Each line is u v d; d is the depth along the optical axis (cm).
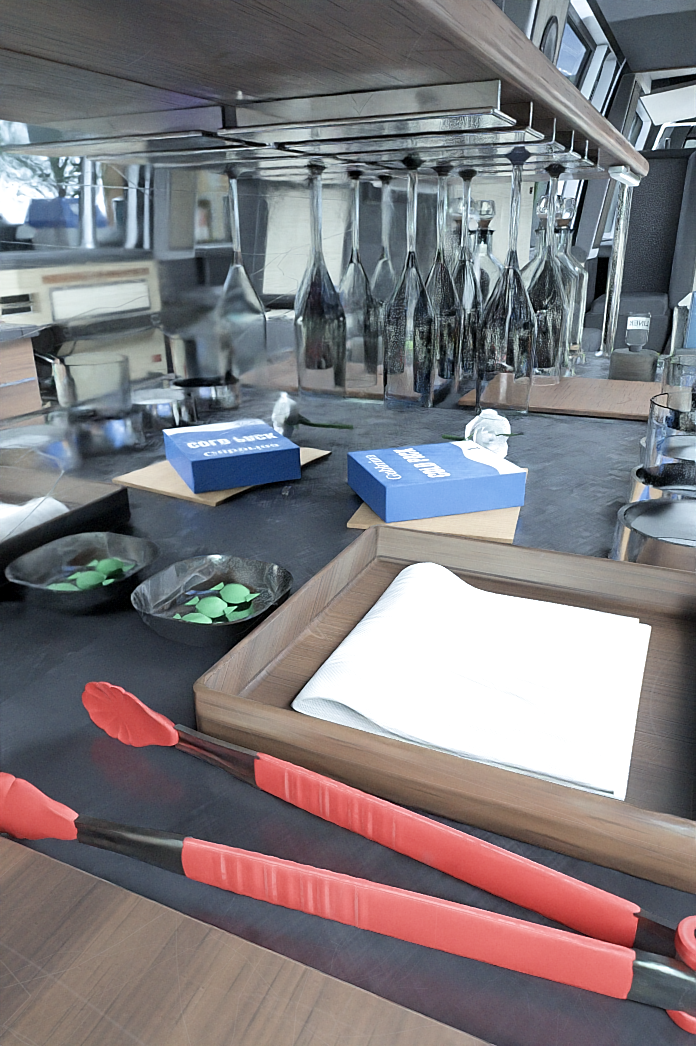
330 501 63.4
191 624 39.5
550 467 71.5
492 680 36.4
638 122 305.3
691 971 20.6
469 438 73.0
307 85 40.8
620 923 22.6
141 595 43.6
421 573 44.6
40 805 27.0
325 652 39.7
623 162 93.5
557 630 40.5
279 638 39.1
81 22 28.0
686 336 105.4
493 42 34.6
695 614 42.9
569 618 41.7
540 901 24.0
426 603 41.6
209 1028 20.2
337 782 27.6
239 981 21.5
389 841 26.8
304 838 28.2
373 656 36.5
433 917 22.6
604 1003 22.1
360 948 23.9
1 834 28.6
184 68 36.1
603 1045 21.0
